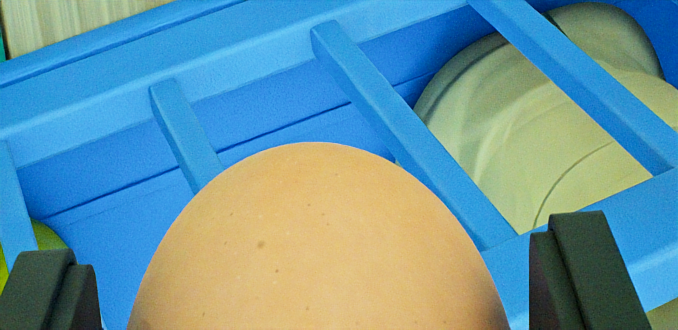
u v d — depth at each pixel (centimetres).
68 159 38.1
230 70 36.1
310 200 12.4
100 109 35.0
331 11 36.8
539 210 35.9
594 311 10.9
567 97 37.7
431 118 40.3
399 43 41.1
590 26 41.2
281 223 12.2
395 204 12.6
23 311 11.5
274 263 11.8
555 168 36.2
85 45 37.4
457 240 12.8
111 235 39.5
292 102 40.4
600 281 11.3
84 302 12.2
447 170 30.0
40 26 37.7
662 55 45.4
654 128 30.1
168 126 33.5
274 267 11.8
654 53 43.6
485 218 28.4
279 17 36.9
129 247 39.8
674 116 36.9
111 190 39.0
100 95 34.9
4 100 35.4
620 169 35.2
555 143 36.8
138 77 35.3
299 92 40.3
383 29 37.5
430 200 13.1
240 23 36.9
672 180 28.1
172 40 36.7
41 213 38.3
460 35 41.9
